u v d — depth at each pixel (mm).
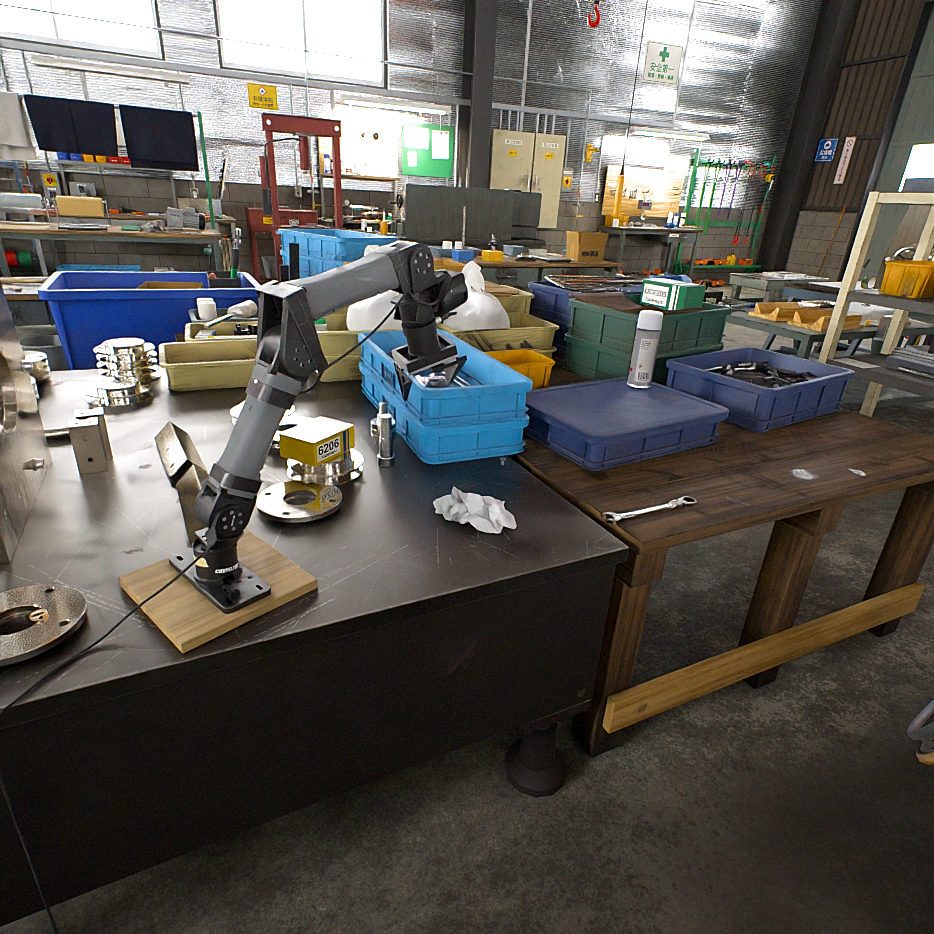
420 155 7620
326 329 2100
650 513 1251
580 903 1142
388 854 1206
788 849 1260
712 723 1550
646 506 1279
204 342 2033
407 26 7033
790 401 1751
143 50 6261
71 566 987
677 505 1268
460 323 2110
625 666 1345
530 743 1326
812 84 9361
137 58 6200
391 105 6847
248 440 875
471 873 1180
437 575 1010
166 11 6167
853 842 1282
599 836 1261
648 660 1749
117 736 820
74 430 1250
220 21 6432
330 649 922
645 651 1783
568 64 7913
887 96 8671
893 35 8542
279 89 6787
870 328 3394
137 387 1725
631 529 1185
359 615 906
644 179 8939
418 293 995
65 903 1106
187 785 903
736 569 2213
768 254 10381
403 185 7698
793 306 3689
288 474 1322
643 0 7971
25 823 811
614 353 2030
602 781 1379
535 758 1333
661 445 1514
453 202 5605
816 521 1428
